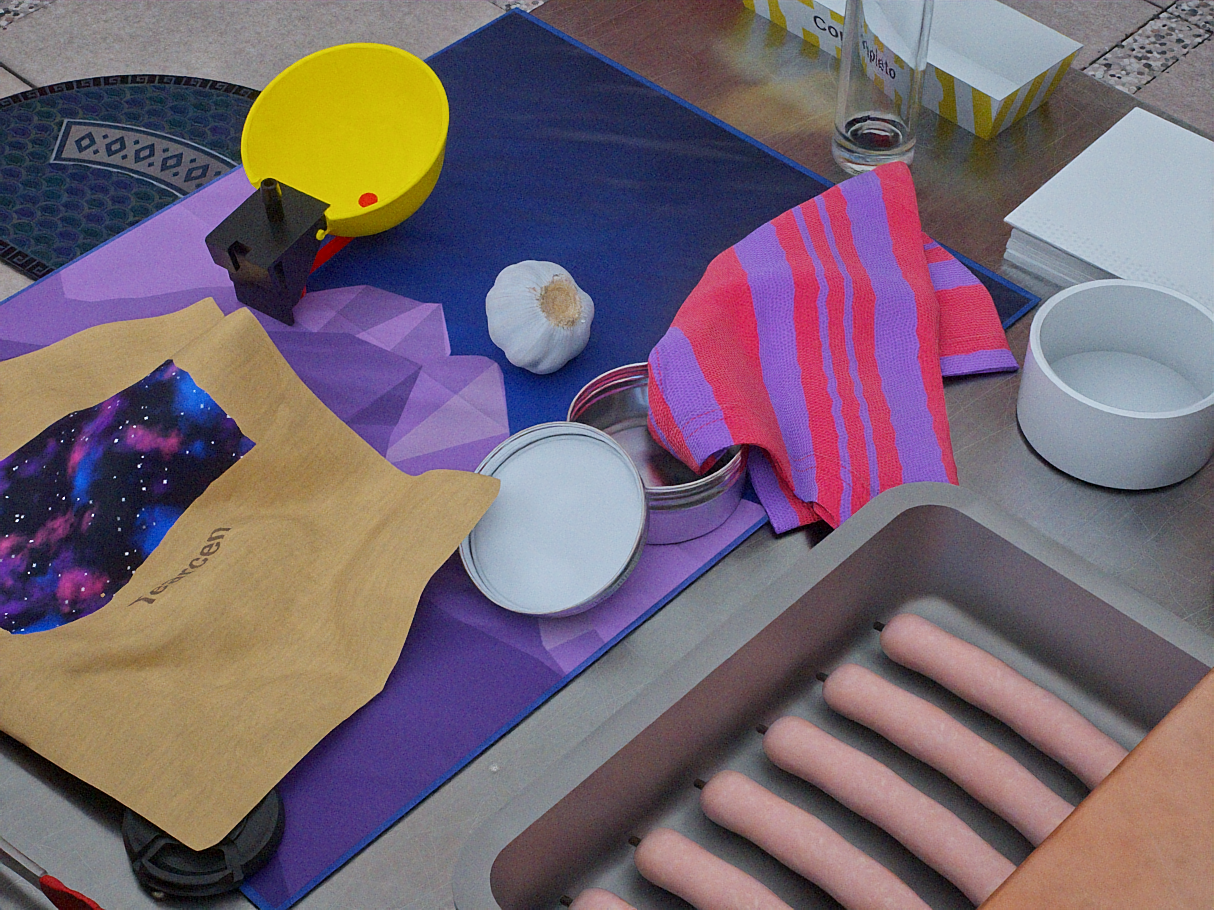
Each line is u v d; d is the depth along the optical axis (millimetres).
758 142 1139
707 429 937
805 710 878
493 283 1059
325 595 914
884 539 887
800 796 849
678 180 1116
